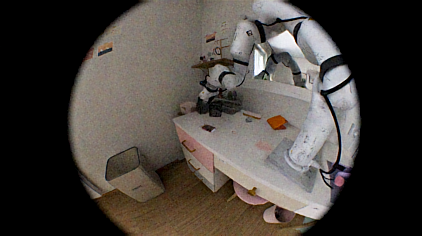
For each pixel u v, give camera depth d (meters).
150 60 0.482
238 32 0.197
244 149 0.306
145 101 0.595
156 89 0.629
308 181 0.124
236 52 0.258
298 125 0.429
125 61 0.337
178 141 0.990
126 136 0.536
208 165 0.423
